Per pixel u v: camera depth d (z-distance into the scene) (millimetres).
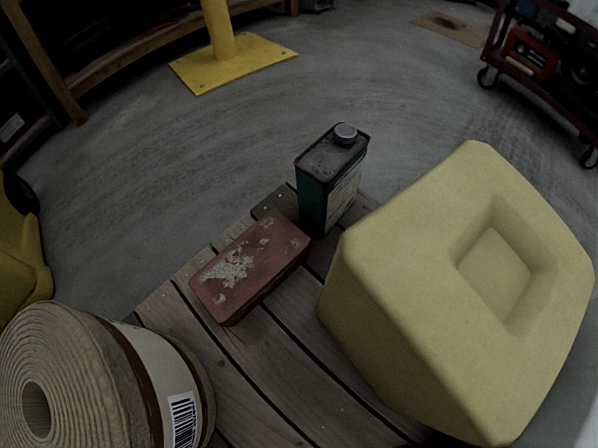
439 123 770
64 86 802
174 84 1039
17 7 389
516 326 122
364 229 161
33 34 523
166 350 282
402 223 160
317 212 383
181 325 389
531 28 2016
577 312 105
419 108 816
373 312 153
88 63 935
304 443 284
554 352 97
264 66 1015
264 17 1472
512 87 932
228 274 373
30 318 165
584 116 544
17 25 438
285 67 1012
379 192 639
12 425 99
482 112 806
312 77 950
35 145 1010
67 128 1014
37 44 568
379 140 737
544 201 158
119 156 810
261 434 294
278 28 1310
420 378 134
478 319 122
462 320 124
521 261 154
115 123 937
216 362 356
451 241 150
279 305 399
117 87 1147
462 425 105
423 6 1693
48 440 101
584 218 523
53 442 102
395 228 159
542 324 110
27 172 883
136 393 168
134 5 1124
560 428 78
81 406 127
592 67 762
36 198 724
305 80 940
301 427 298
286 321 385
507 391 95
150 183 721
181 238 614
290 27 1306
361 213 474
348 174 356
